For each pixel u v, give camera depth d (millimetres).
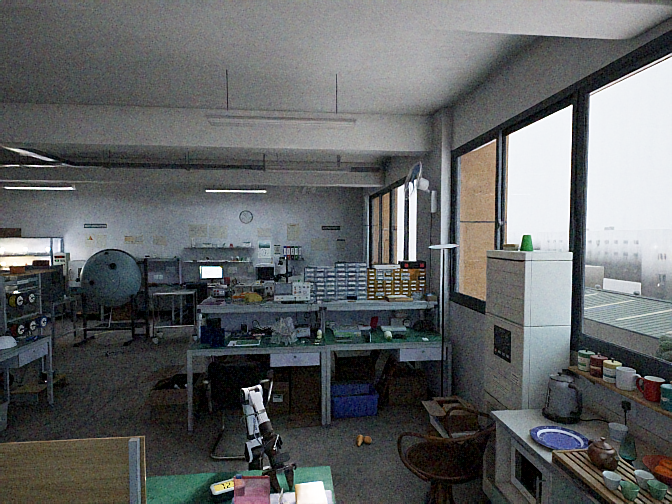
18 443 1227
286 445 3648
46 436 3817
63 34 2801
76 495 1253
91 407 4468
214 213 9787
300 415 4243
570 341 2532
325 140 4560
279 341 4105
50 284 6829
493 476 2839
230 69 3387
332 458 3432
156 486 1780
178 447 3614
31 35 2815
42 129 4245
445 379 4192
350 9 1770
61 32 2774
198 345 3955
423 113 4592
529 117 3027
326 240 10102
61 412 4341
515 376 2535
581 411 2121
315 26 2698
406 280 5007
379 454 3495
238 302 4368
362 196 10146
